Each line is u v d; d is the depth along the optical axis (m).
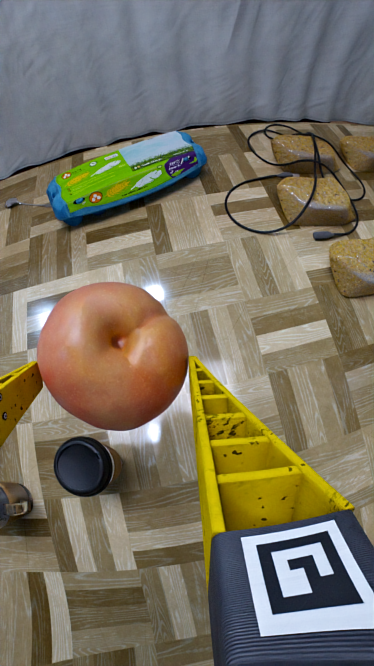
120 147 0.631
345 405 0.392
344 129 0.635
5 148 0.572
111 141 0.638
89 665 0.281
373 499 0.335
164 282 0.485
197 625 0.291
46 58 0.417
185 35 0.429
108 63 0.456
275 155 0.558
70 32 0.383
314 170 0.502
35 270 0.516
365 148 0.525
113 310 0.140
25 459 0.395
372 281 0.405
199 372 0.137
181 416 0.407
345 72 0.516
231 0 0.385
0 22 0.359
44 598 0.312
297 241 0.498
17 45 0.386
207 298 0.469
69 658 0.284
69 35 0.387
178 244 0.511
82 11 0.367
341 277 0.434
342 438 0.375
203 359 0.434
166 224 0.529
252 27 0.427
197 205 0.542
